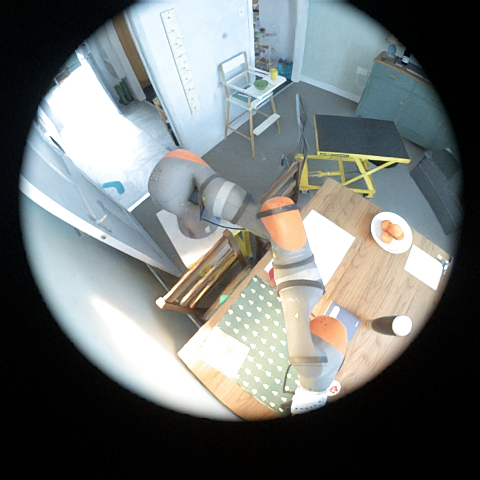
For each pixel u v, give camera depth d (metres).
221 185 0.659
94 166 2.456
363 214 1.010
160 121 2.804
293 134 2.420
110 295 0.755
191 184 0.712
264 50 2.955
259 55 3.569
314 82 2.935
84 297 0.592
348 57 2.334
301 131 1.302
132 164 2.396
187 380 0.664
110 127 2.878
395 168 2.035
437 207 1.669
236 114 2.417
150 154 2.456
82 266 0.740
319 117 1.606
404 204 1.805
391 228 0.867
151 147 2.524
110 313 0.651
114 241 0.862
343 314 0.773
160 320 0.959
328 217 1.021
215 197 0.644
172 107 1.685
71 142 2.817
